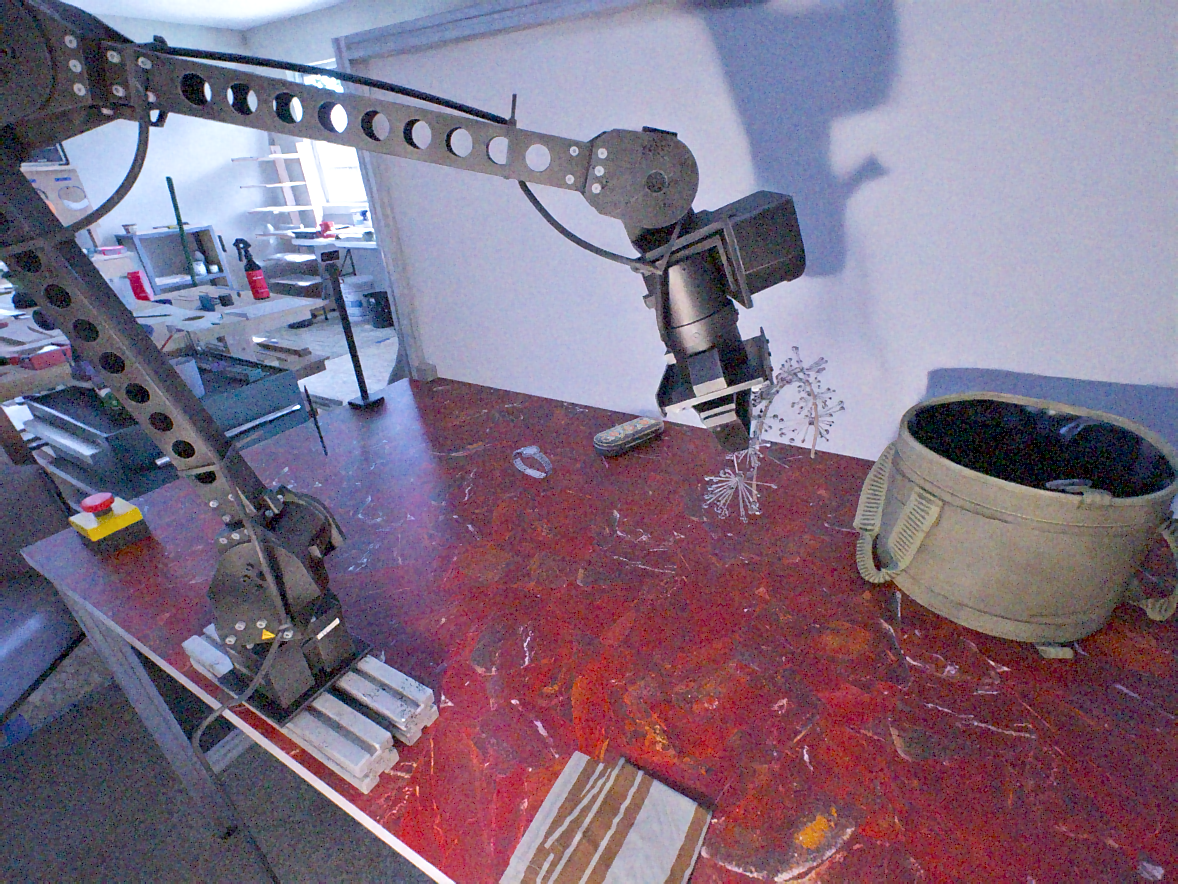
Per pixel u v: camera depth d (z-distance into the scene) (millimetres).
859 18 749
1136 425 648
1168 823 463
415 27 1044
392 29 1071
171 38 4710
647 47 895
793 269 436
